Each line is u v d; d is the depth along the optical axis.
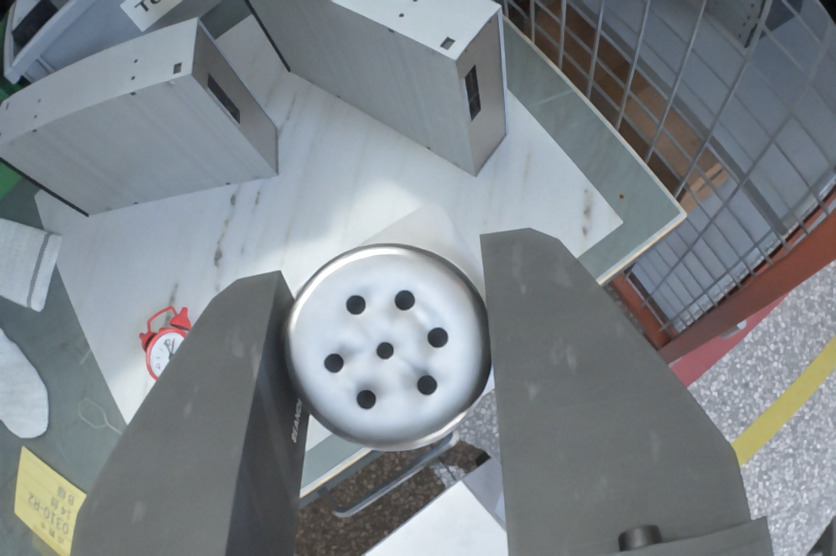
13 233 0.477
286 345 0.126
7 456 0.446
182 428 0.110
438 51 0.297
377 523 1.121
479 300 0.123
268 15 0.387
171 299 0.448
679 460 0.085
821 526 0.974
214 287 0.445
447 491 0.424
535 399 0.099
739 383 1.080
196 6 0.491
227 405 0.112
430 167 0.441
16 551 0.426
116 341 0.448
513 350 0.107
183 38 0.323
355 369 0.124
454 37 0.298
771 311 1.097
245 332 0.124
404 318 0.122
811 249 0.448
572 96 0.441
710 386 1.088
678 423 0.089
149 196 0.459
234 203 0.457
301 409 0.134
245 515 0.099
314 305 0.124
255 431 0.110
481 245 0.127
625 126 0.857
